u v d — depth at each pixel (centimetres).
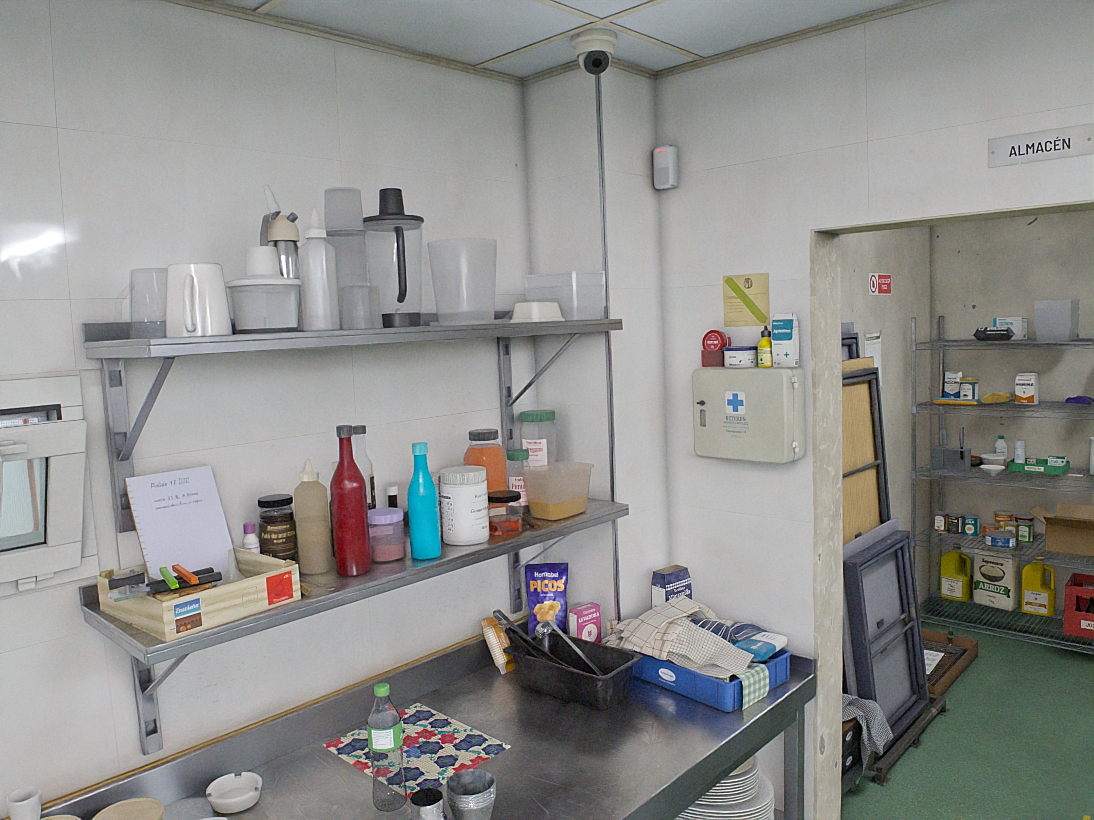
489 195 221.2
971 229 456.2
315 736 184.7
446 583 214.8
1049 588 434.2
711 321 223.2
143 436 157.7
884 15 183.0
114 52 150.8
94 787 151.3
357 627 195.1
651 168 227.9
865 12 184.4
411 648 207.0
